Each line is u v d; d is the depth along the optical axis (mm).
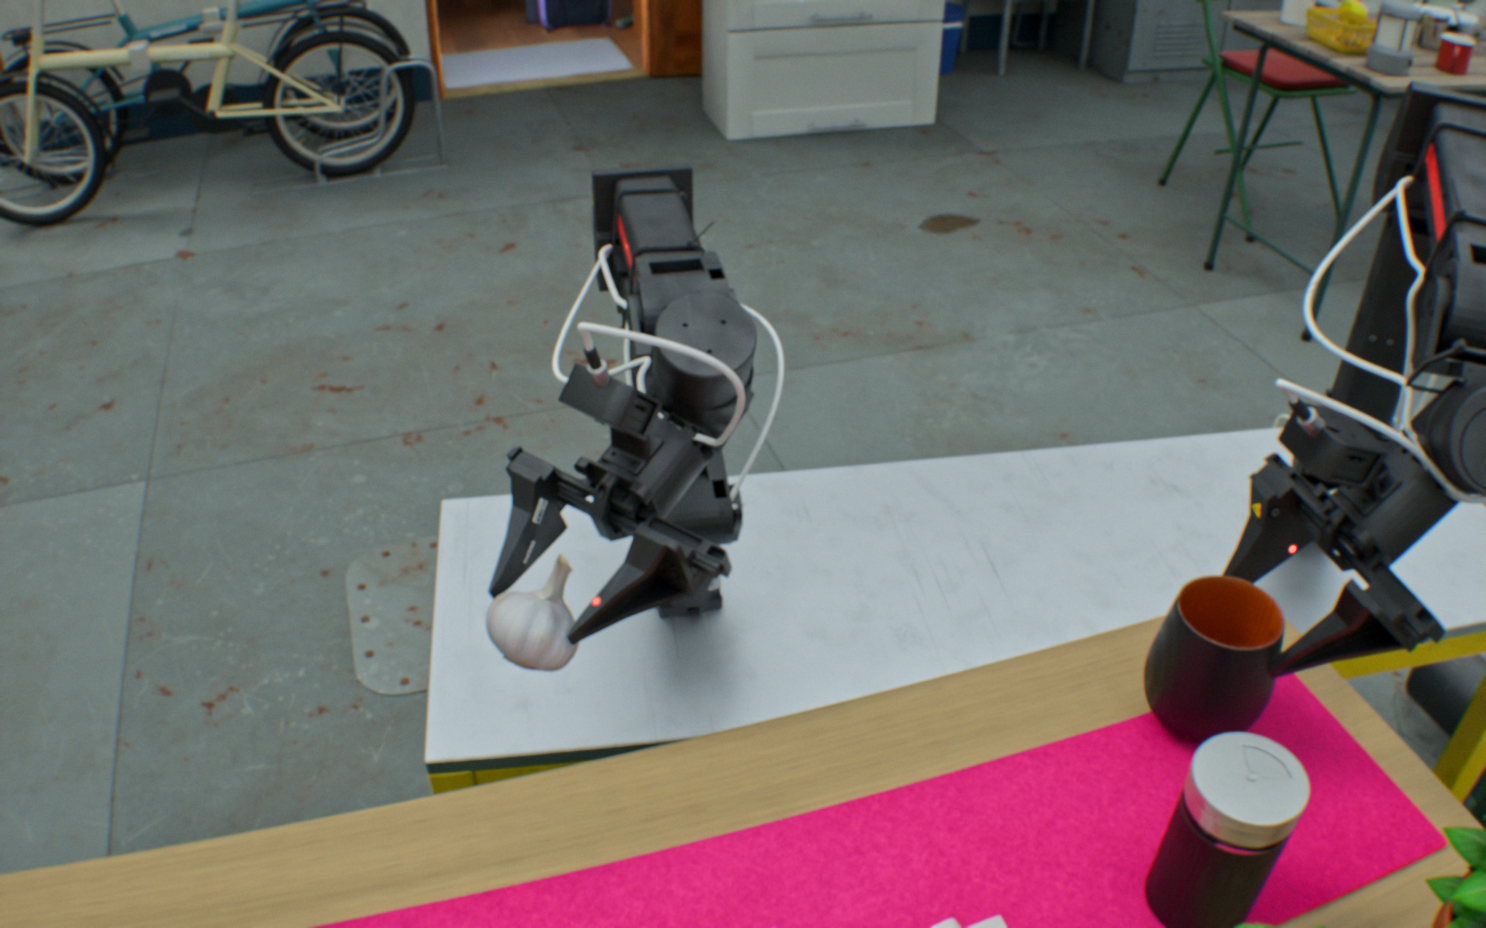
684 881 634
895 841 657
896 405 2601
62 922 590
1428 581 1003
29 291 3082
